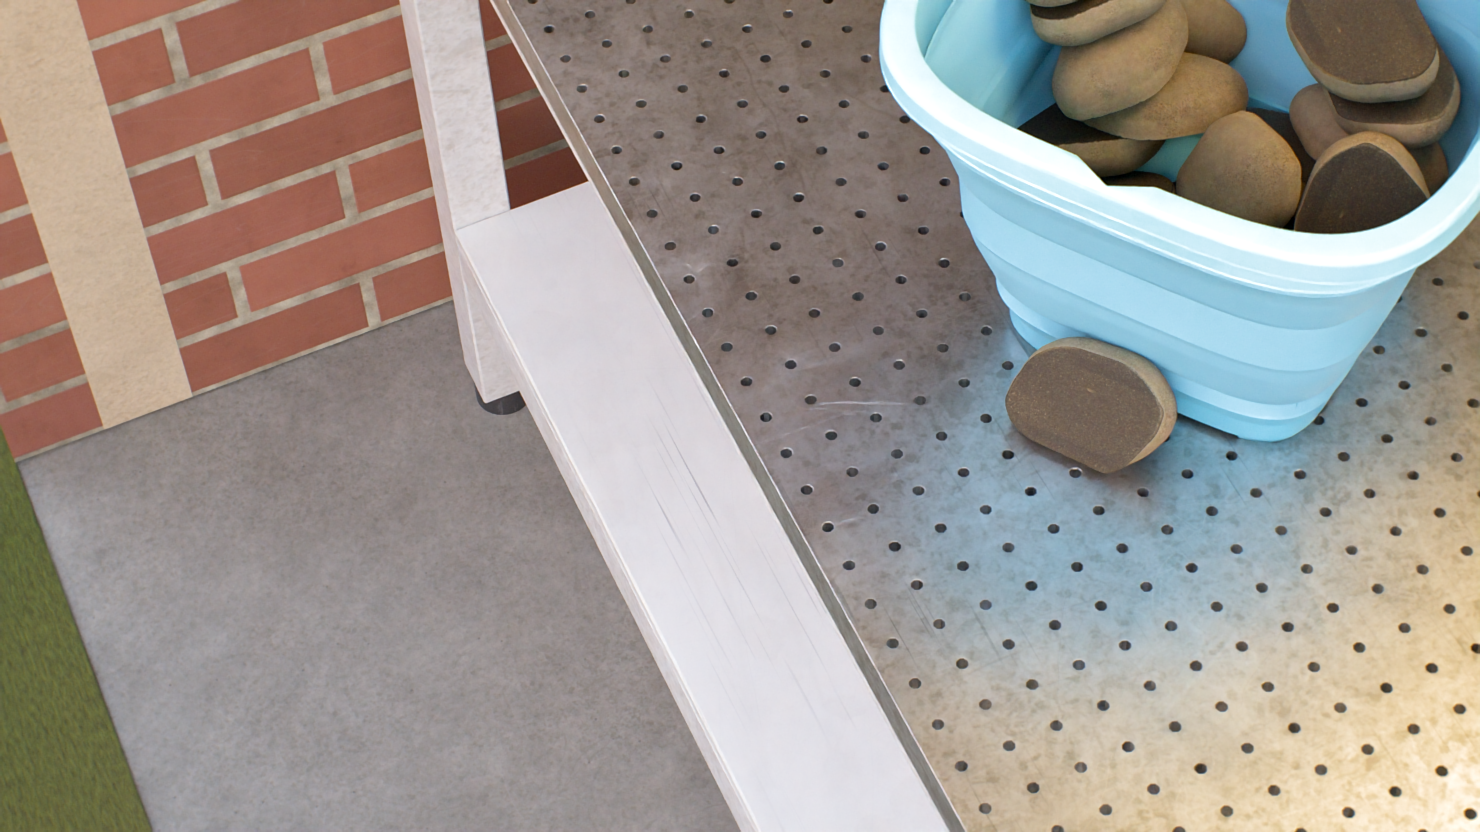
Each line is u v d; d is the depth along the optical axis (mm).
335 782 2369
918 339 1662
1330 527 1582
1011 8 1598
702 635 2152
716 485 2227
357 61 2390
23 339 2454
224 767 2380
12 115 2282
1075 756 1508
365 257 2554
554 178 2583
